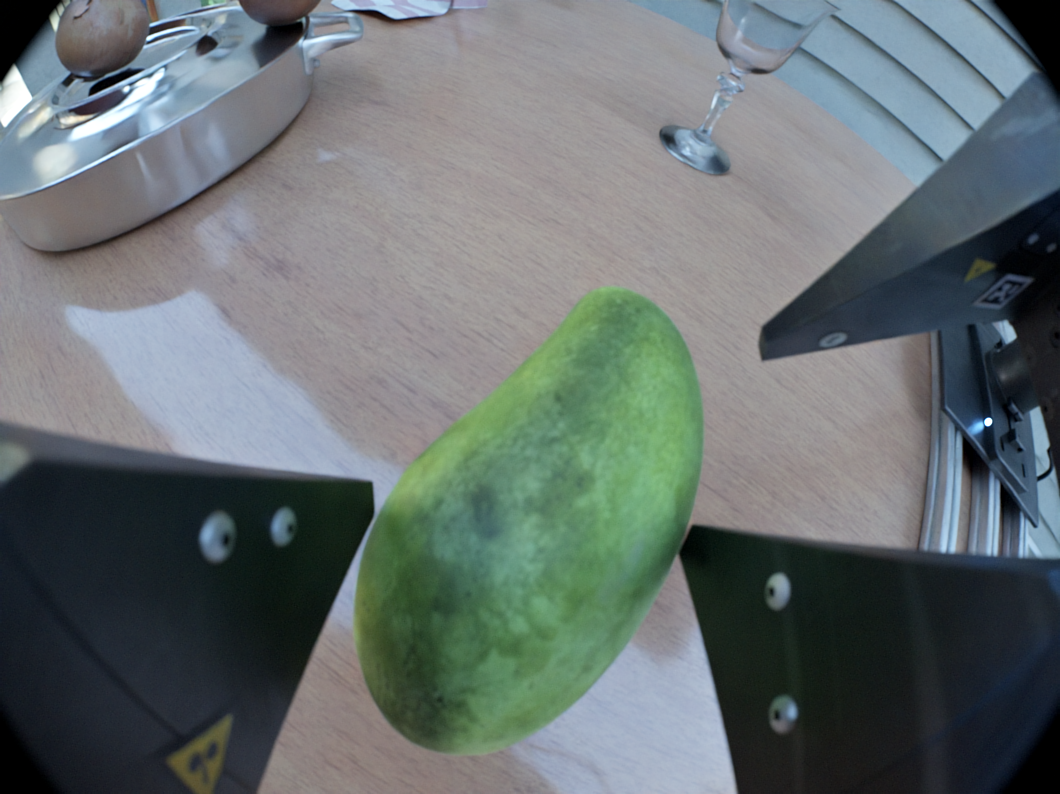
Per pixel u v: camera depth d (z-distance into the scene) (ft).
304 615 0.225
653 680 0.519
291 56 0.690
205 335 0.600
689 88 1.286
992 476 0.738
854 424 0.772
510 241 0.783
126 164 0.514
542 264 0.773
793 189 1.117
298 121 0.853
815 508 0.674
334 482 0.263
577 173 0.910
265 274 0.665
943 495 0.683
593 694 0.501
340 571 0.284
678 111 1.169
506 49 1.165
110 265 0.612
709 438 0.689
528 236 0.796
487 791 0.424
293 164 0.786
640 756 0.470
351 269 0.698
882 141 2.061
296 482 0.210
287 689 0.197
